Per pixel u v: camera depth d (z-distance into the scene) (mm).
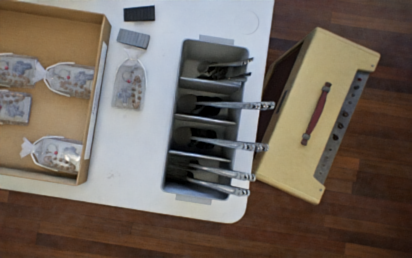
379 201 1360
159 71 634
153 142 628
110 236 1350
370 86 1380
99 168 626
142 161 626
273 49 1385
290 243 1351
